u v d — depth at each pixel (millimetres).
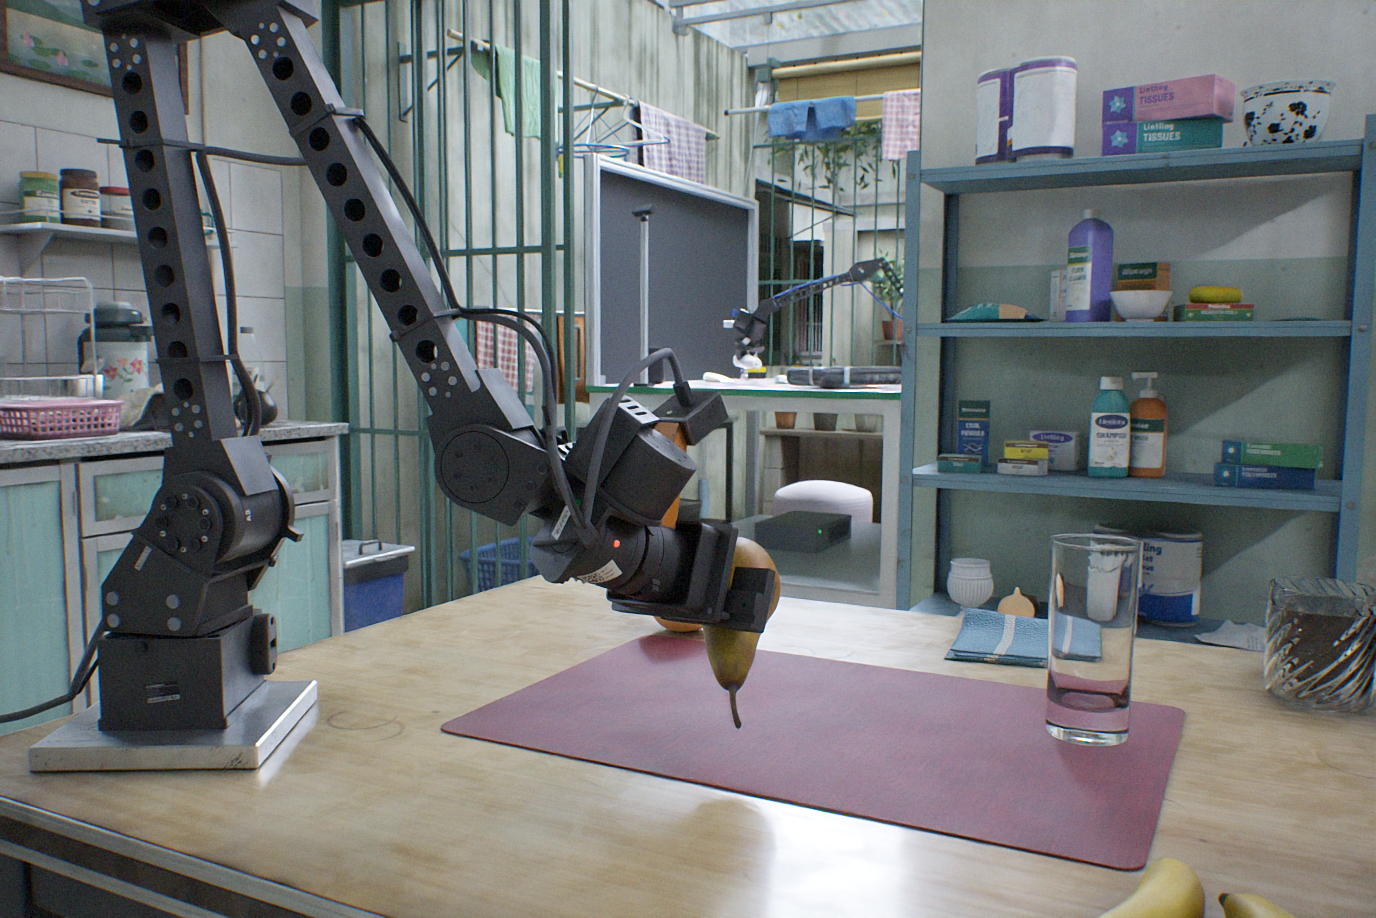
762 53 6505
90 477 2412
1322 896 599
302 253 3647
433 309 764
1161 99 2200
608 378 4361
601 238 4264
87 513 2410
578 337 3419
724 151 6345
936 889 605
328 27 3543
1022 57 2559
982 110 2433
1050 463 2497
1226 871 628
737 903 589
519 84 3265
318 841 661
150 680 796
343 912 584
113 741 776
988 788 742
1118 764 786
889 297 7645
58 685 2376
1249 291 2386
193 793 731
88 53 2962
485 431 742
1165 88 2193
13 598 2280
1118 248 2500
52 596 2354
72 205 2823
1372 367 2294
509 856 643
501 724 865
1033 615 2485
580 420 5171
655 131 4990
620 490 732
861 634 1153
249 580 860
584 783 752
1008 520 2665
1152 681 992
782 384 4474
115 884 673
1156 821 692
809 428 6455
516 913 578
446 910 580
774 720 877
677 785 749
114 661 793
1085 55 2497
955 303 2661
